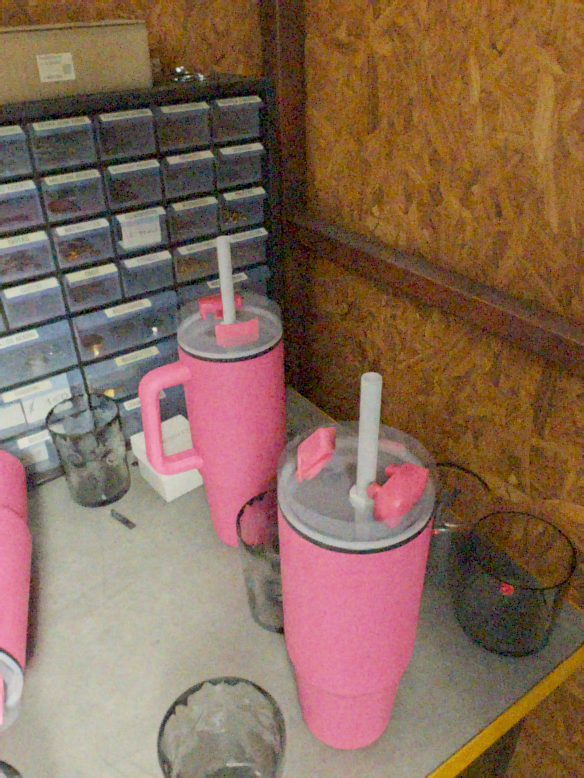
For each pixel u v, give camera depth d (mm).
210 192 653
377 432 297
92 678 469
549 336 549
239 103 603
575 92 491
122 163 679
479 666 469
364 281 808
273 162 651
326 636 337
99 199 595
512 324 580
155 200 613
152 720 440
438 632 496
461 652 480
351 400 929
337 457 365
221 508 552
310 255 894
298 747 421
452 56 578
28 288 570
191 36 707
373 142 708
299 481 329
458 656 477
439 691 453
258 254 735
